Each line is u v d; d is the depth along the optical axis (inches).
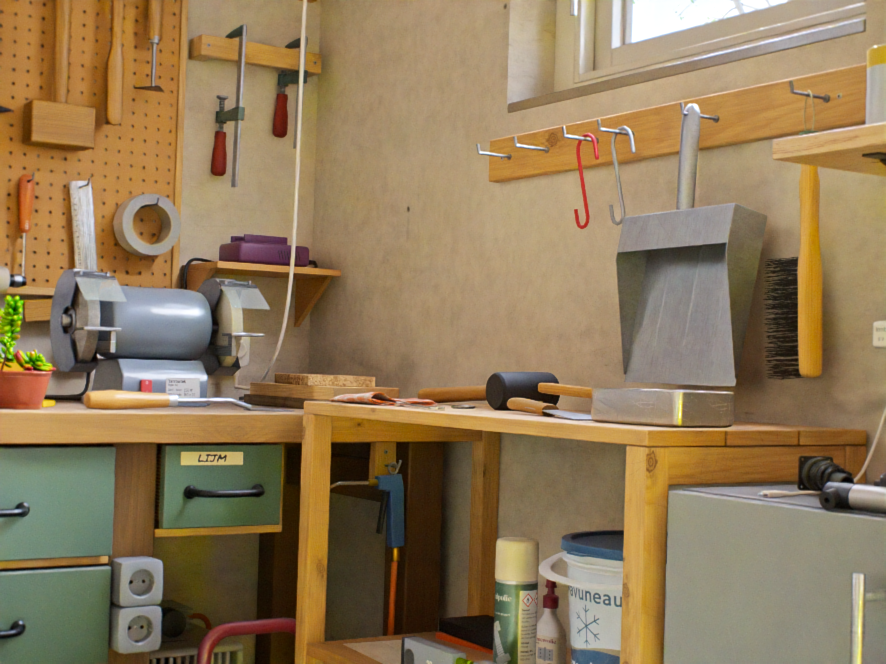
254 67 109.84
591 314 82.74
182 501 81.38
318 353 111.10
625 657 58.37
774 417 70.32
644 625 57.71
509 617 71.08
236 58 106.37
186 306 91.79
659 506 58.17
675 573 56.50
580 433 61.48
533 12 91.96
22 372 76.65
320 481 82.60
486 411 74.92
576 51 90.92
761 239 68.98
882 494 48.86
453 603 93.76
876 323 61.09
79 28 101.11
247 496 81.84
